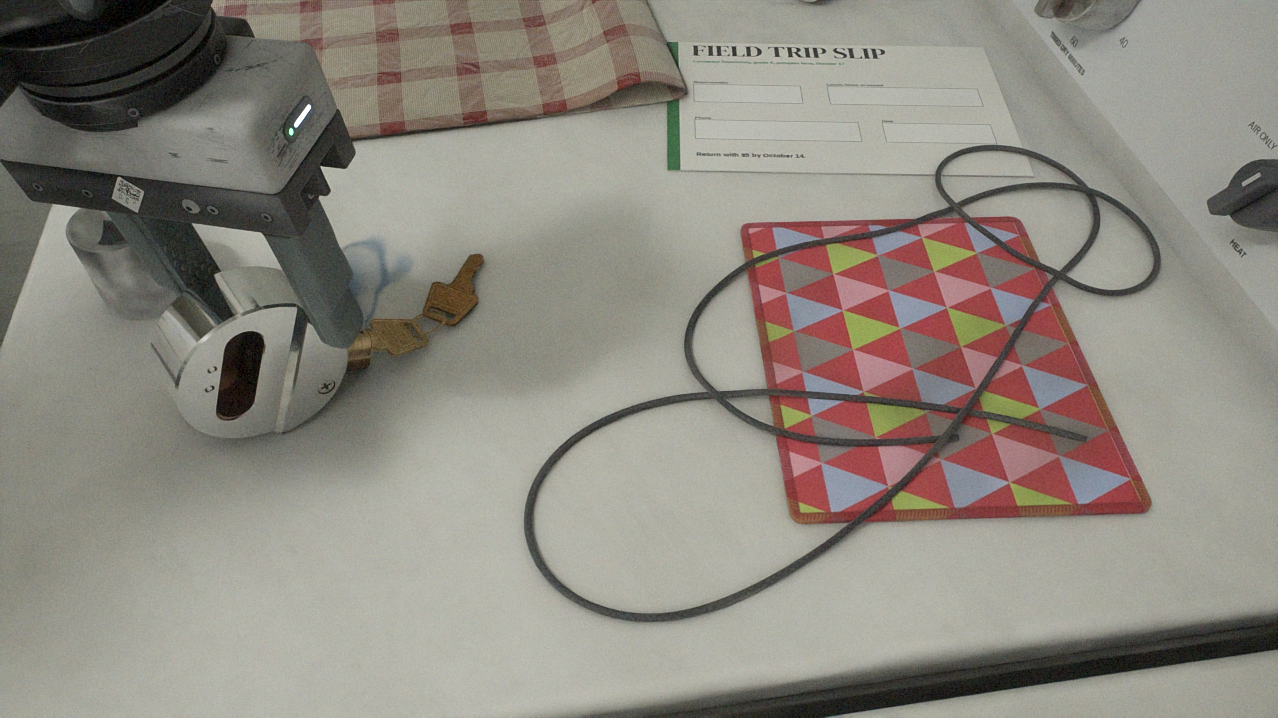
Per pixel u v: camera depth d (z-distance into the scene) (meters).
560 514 0.418
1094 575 0.402
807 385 0.463
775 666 0.375
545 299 0.502
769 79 0.635
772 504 0.422
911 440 0.438
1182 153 0.528
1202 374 0.474
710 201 0.556
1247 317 0.487
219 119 0.301
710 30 0.676
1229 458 0.442
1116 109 0.575
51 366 0.468
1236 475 0.436
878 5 0.700
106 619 0.384
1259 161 0.460
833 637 0.382
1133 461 0.436
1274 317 0.472
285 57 0.319
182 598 0.390
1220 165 0.505
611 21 0.641
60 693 0.364
